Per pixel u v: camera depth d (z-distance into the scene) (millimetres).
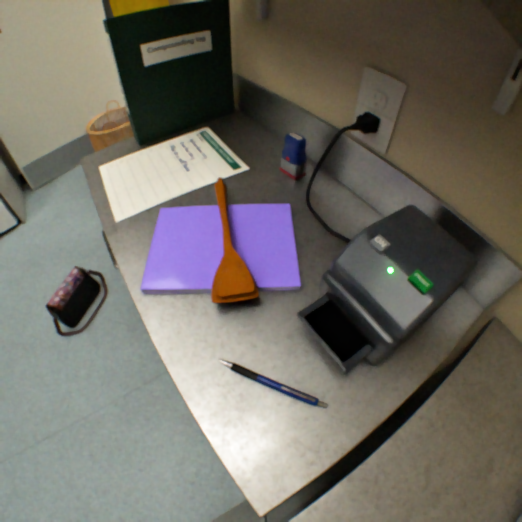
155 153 617
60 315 1184
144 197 527
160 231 465
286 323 387
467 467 271
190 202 521
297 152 518
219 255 439
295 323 388
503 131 274
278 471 279
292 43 475
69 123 1834
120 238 468
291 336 377
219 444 295
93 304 1376
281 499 261
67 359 1194
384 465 281
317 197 536
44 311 1332
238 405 323
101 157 617
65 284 1215
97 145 1696
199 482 942
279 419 314
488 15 214
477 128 300
